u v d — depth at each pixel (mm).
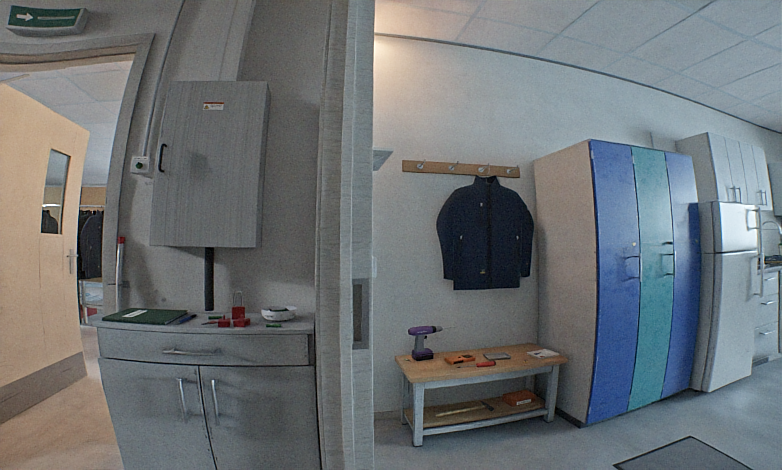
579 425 1489
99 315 3693
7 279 1255
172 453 784
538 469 1171
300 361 900
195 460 796
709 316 1626
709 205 1694
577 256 1674
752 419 1228
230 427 836
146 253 1075
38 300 1486
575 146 1694
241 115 1074
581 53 2055
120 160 1069
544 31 1845
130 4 1125
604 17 1620
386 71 1963
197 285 1101
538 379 1896
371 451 847
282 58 1240
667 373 1573
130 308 989
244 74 1204
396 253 1863
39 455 1002
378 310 1811
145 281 1064
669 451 1093
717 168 2071
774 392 1439
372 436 853
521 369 1559
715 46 1655
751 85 2046
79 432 1164
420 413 1470
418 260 1883
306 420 883
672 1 1344
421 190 1928
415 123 1963
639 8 1470
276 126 1210
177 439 796
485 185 1898
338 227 891
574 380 1594
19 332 1289
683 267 1653
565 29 1798
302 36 1265
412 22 1835
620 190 1594
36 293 1476
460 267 1832
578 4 1541
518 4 1611
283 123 1217
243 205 1049
